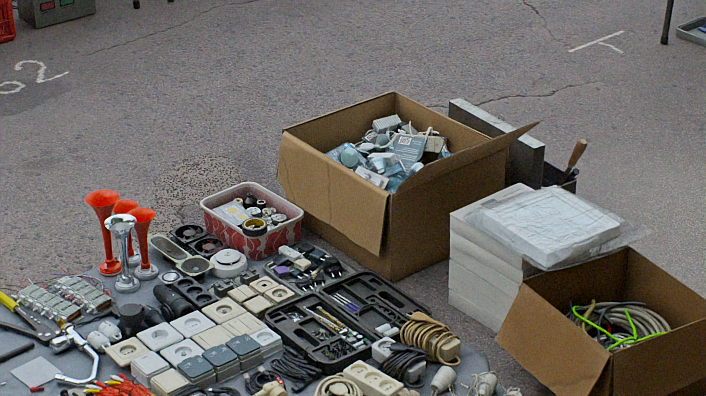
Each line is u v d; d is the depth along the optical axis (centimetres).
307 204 341.7
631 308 298.8
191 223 350.3
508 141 326.9
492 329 310.9
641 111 414.4
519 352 287.2
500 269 300.9
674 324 295.9
